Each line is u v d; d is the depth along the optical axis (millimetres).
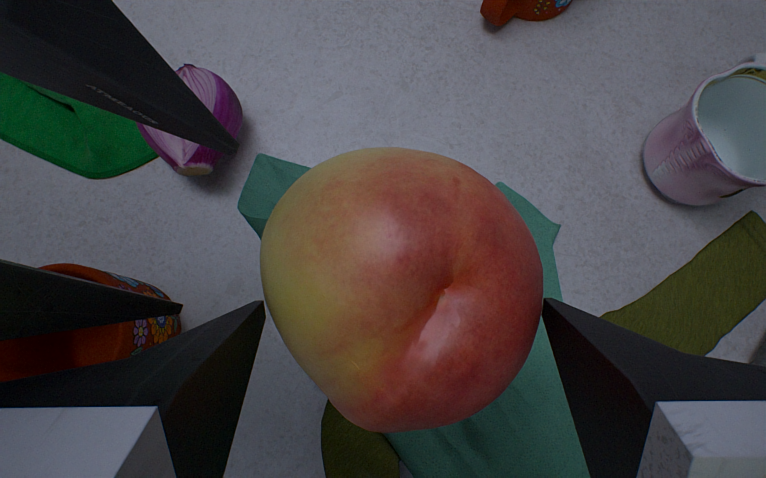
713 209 392
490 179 388
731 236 383
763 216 393
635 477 87
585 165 395
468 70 408
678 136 339
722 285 374
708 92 343
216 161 345
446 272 115
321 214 117
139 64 112
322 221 116
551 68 413
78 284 105
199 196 373
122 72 109
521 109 403
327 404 340
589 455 108
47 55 102
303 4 414
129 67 110
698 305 369
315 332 117
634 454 87
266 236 130
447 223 115
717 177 322
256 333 134
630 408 89
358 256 111
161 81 116
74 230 362
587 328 116
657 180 371
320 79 399
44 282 100
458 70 408
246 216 341
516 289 120
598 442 103
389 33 412
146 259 360
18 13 94
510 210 129
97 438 74
